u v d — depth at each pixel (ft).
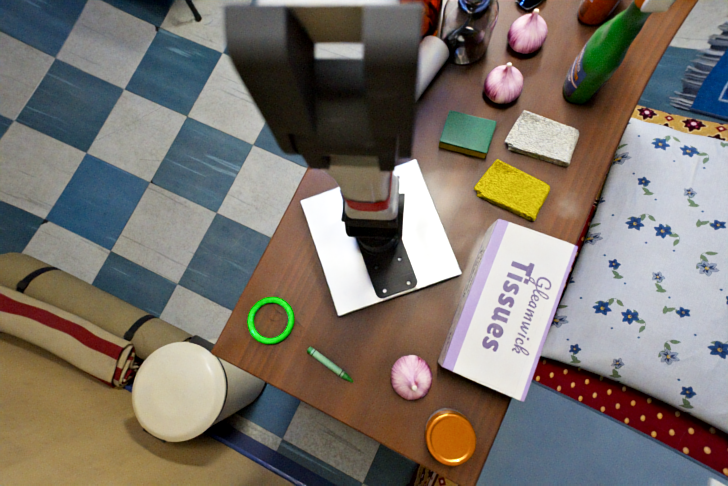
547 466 2.823
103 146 5.199
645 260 2.673
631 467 2.784
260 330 2.124
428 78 2.150
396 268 2.026
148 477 3.120
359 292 2.055
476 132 2.119
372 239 1.852
